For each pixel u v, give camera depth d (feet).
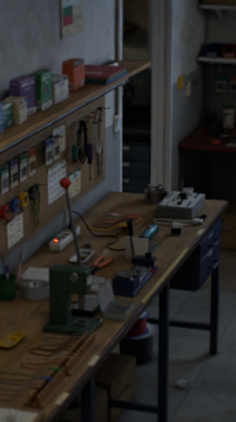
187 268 18.516
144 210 19.278
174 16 23.579
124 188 25.575
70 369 13.082
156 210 19.279
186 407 18.413
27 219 16.621
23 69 16.101
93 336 13.799
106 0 19.320
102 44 19.316
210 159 26.791
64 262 16.734
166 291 16.652
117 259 16.864
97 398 16.935
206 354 20.421
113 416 17.823
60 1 17.258
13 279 15.191
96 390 17.192
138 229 18.265
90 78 17.530
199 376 19.537
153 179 24.472
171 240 17.727
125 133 25.116
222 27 26.117
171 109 23.983
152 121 24.155
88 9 18.492
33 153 16.315
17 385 12.756
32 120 14.994
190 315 22.200
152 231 17.228
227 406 18.449
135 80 27.079
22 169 15.959
